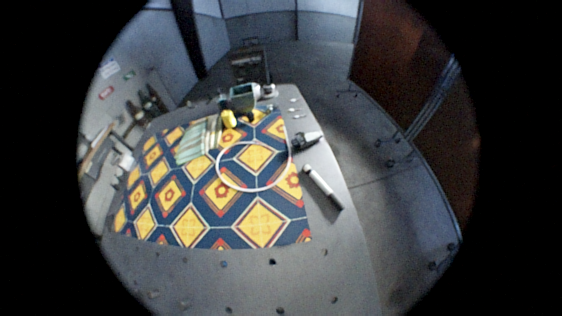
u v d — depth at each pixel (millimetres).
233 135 403
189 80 2974
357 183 1143
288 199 272
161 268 172
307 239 220
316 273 180
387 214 919
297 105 480
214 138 396
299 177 303
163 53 1759
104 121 783
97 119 673
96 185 637
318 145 356
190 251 207
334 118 1730
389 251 725
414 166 1161
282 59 3884
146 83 1483
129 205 262
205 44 3786
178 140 420
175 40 2044
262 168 323
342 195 267
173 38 1949
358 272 168
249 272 188
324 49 5258
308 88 2319
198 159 356
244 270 191
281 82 2557
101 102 696
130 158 372
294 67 3204
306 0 5520
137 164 369
